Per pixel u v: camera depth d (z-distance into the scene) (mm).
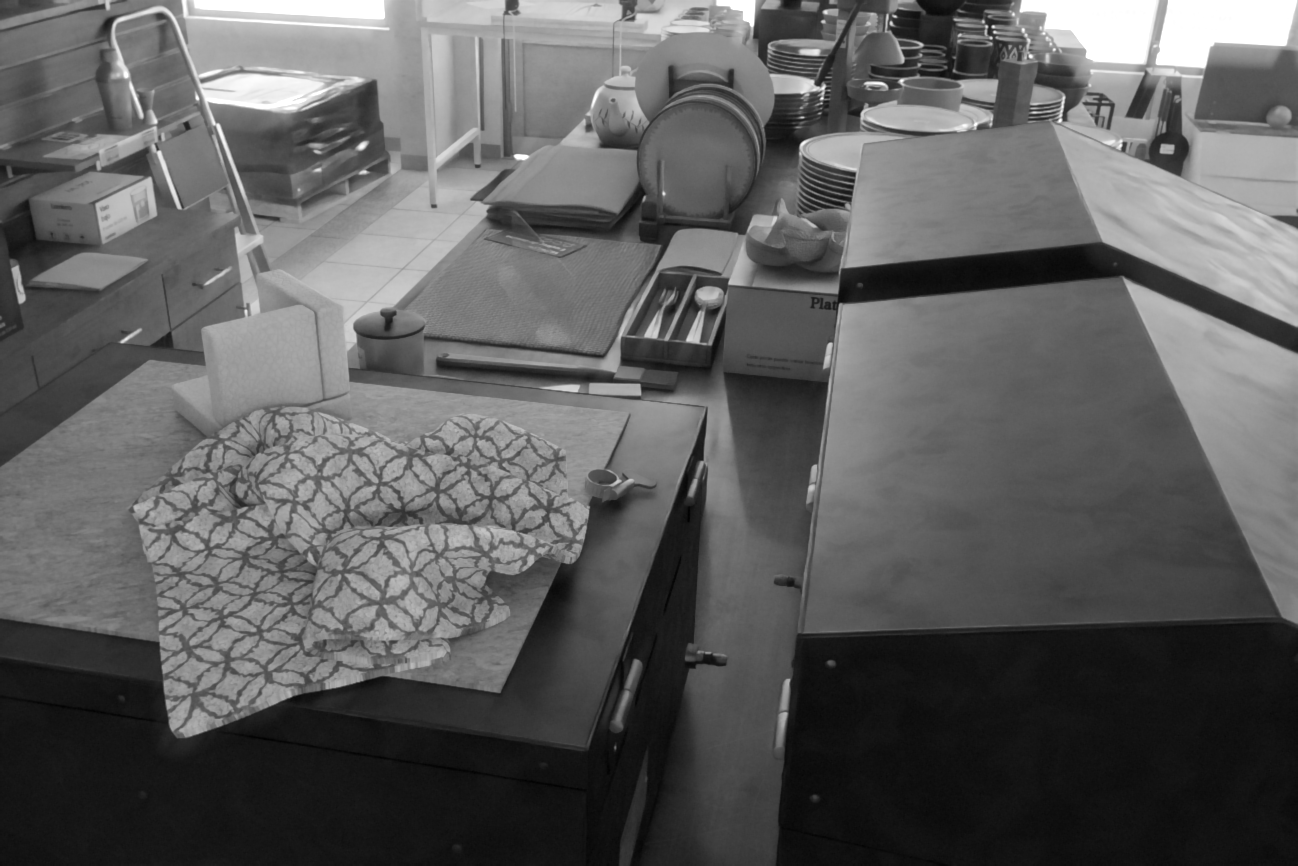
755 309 1492
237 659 611
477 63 6480
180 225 3546
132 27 3750
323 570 628
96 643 629
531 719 586
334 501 696
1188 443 572
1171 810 492
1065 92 2831
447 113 6688
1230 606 458
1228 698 465
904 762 506
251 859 647
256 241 4160
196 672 603
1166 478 547
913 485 581
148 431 832
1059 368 668
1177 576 481
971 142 1136
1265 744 471
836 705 499
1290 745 469
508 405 881
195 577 672
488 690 604
